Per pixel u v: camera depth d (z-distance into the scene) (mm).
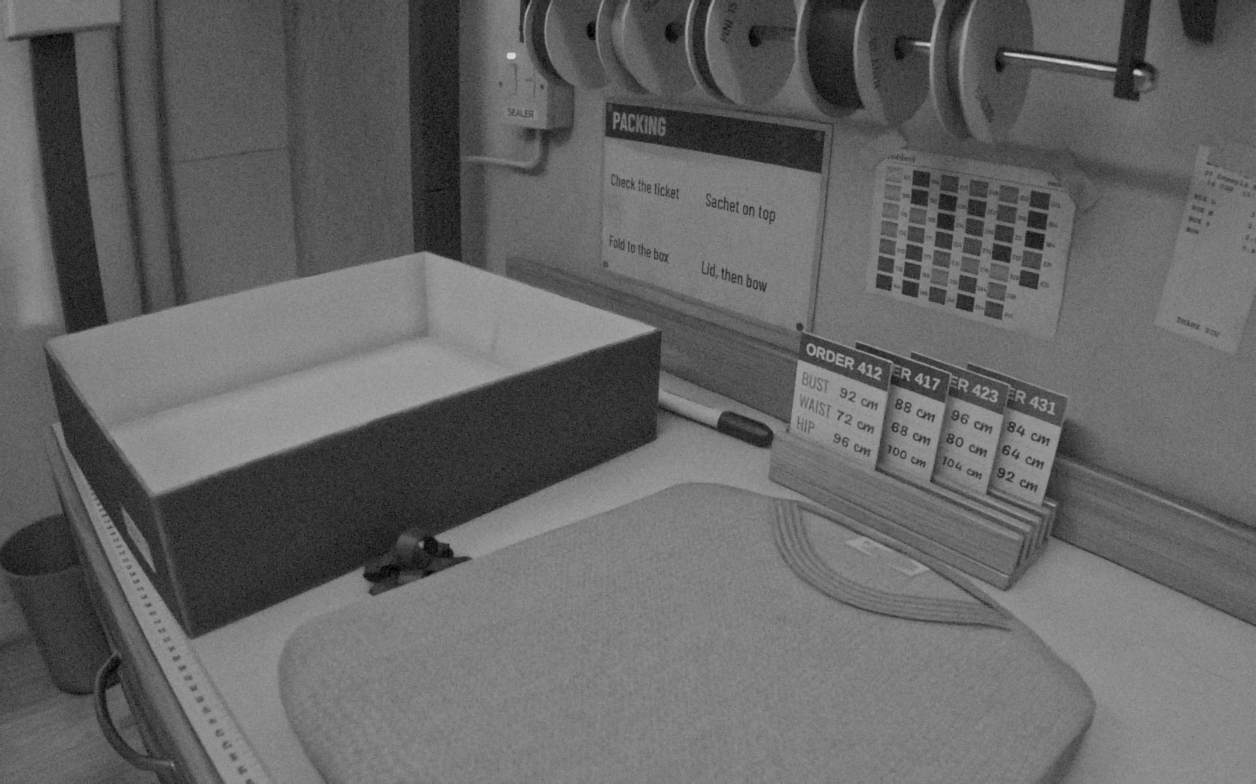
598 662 364
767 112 683
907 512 557
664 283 823
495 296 793
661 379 817
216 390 733
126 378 664
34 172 1361
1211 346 474
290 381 773
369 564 498
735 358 761
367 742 315
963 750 320
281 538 466
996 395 531
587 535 461
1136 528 526
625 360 639
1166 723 401
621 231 848
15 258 1387
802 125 659
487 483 574
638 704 341
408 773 299
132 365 665
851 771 309
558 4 614
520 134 929
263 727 386
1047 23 495
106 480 504
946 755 318
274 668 426
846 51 451
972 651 374
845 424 591
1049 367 565
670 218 794
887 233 632
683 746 320
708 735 326
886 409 580
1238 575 477
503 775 302
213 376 727
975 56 403
